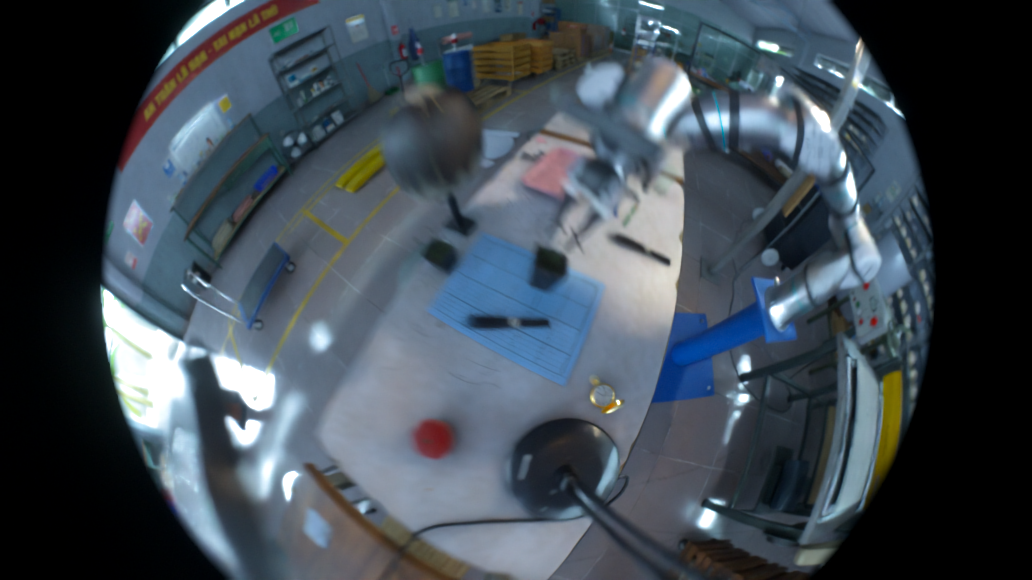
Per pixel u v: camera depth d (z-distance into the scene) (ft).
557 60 11.145
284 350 3.590
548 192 1.871
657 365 1.244
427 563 0.687
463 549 0.728
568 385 1.231
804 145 0.437
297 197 6.439
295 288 4.391
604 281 1.537
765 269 4.212
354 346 3.726
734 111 0.667
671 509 2.107
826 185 0.523
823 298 0.839
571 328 1.383
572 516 0.804
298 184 6.972
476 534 0.792
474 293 1.515
